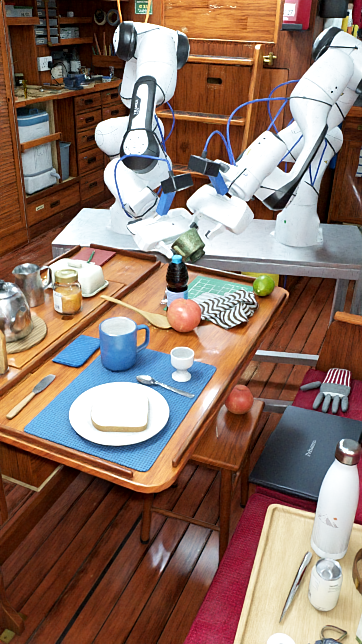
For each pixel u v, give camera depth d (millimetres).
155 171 1456
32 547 1711
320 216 3714
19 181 3646
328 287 3358
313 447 1440
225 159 2878
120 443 1004
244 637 951
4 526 1777
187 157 2958
